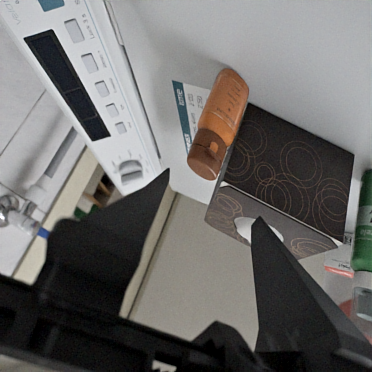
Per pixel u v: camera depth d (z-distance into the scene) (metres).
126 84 0.318
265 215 0.216
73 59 0.275
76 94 0.311
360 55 0.164
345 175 0.218
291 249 0.250
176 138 0.347
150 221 0.091
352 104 0.192
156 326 1.217
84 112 0.335
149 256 1.405
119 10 0.224
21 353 0.071
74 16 0.242
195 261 1.304
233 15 0.181
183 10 0.195
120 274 0.079
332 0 0.149
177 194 1.547
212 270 1.265
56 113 0.507
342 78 0.180
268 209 0.205
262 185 0.208
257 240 0.156
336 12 0.152
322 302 0.109
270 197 0.205
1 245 0.468
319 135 0.229
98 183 3.253
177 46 0.223
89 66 0.283
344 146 0.226
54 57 0.268
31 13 0.232
